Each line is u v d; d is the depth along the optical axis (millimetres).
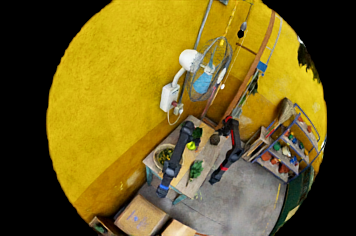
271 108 1885
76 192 372
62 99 207
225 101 2361
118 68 366
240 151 808
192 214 1442
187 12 434
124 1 172
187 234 917
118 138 587
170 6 337
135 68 438
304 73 1146
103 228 586
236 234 1247
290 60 1241
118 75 385
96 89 330
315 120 1300
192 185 982
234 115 1502
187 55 515
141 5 243
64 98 215
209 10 508
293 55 1143
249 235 1203
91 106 344
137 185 1328
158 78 613
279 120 1588
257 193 1826
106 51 279
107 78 348
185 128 750
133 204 938
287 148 1860
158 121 910
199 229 1292
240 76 1940
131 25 286
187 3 381
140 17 286
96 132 423
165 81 686
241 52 1700
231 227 1348
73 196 334
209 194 1701
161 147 1129
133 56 391
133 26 295
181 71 613
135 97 543
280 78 1530
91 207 557
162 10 329
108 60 308
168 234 879
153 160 1045
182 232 925
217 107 2533
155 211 961
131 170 947
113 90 404
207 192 1718
